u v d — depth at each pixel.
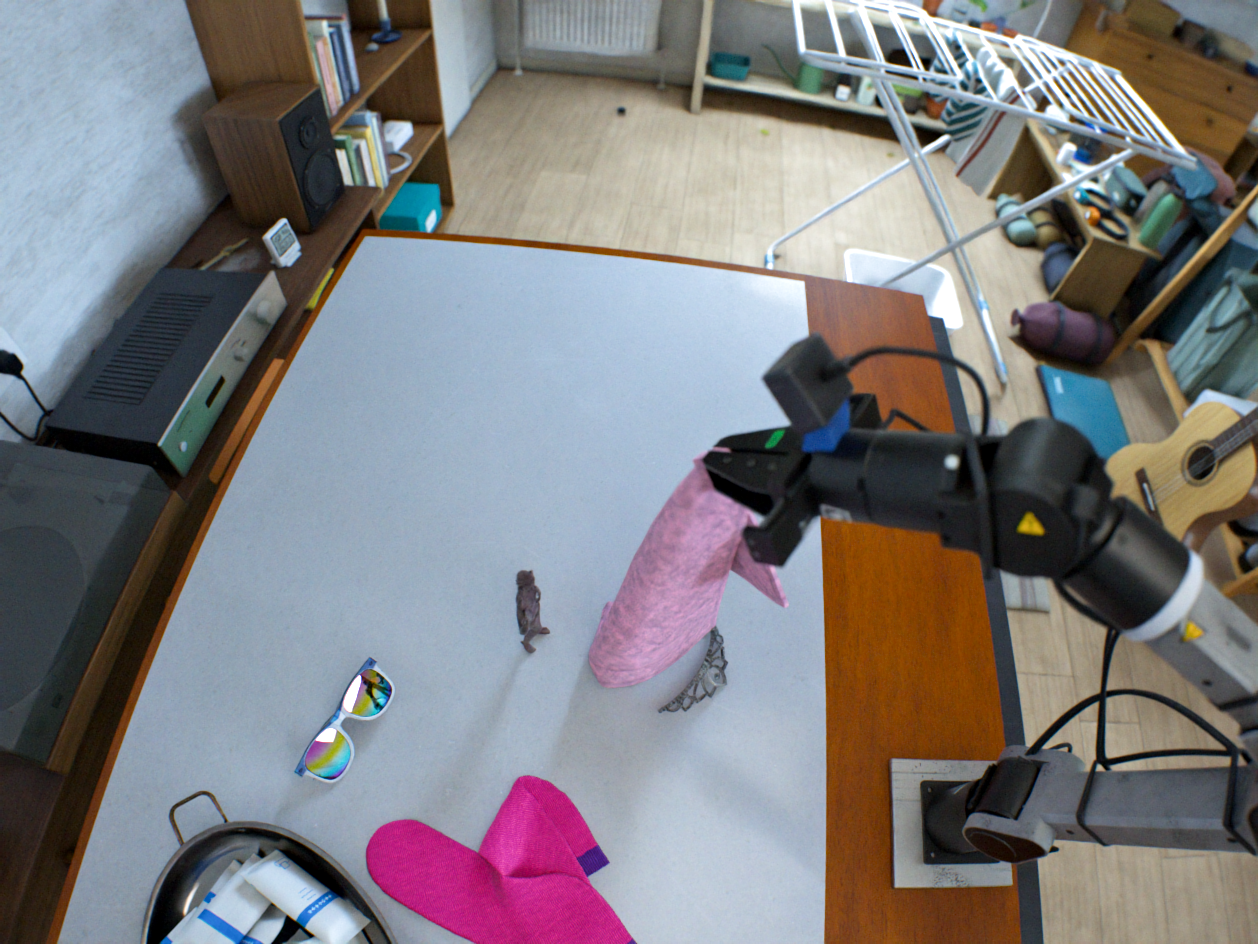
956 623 0.796
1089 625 1.616
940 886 0.612
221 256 1.247
